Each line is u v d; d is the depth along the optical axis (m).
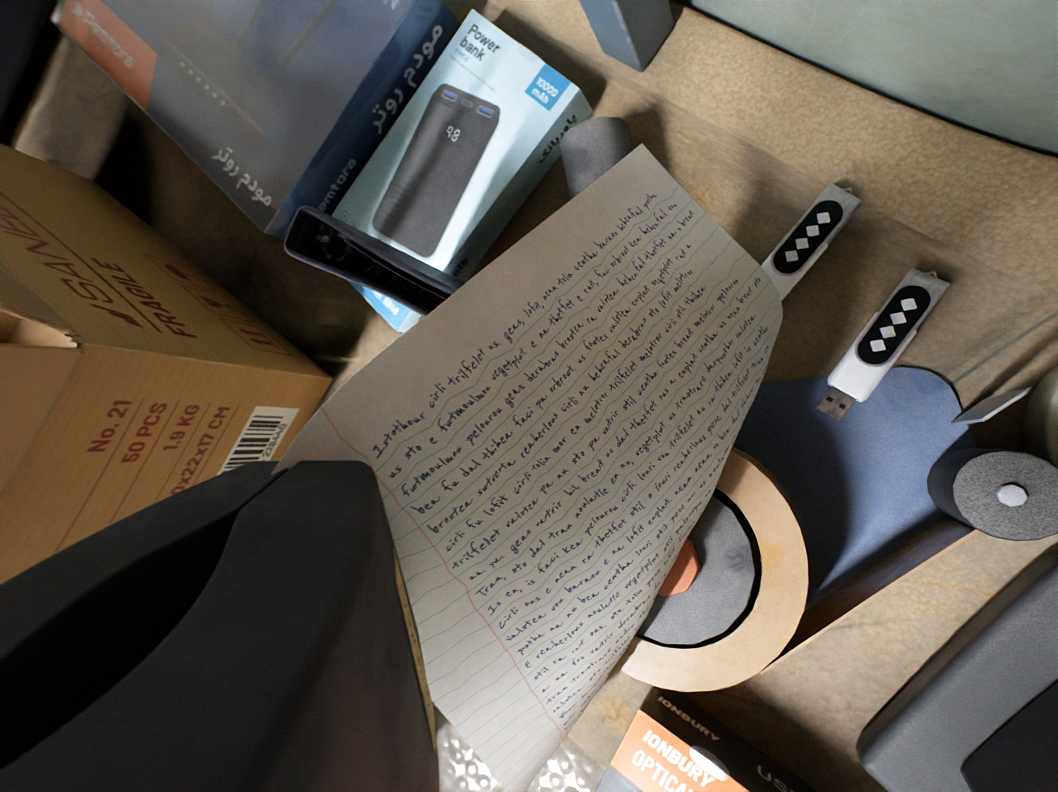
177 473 0.367
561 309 0.212
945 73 0.282
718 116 0.340
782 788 0.287
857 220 0.310
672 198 0.262
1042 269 0.283
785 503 0.266
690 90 0.346
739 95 0.336
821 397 0.309
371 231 0.390
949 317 0.293
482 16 0.401
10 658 0.095
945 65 0.278
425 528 0.178
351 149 0.393
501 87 0.361
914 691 0.276
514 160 0.355
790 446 0.313
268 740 0.077
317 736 0.085
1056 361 0.279
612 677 0.341
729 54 0.340
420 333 0.174
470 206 0.364
